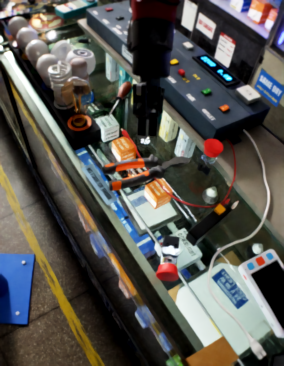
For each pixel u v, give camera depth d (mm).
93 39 899
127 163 640
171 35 525
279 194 634
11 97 1027
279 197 630
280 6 1411
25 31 712
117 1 2743
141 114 549
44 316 1400
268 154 688
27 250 1553
